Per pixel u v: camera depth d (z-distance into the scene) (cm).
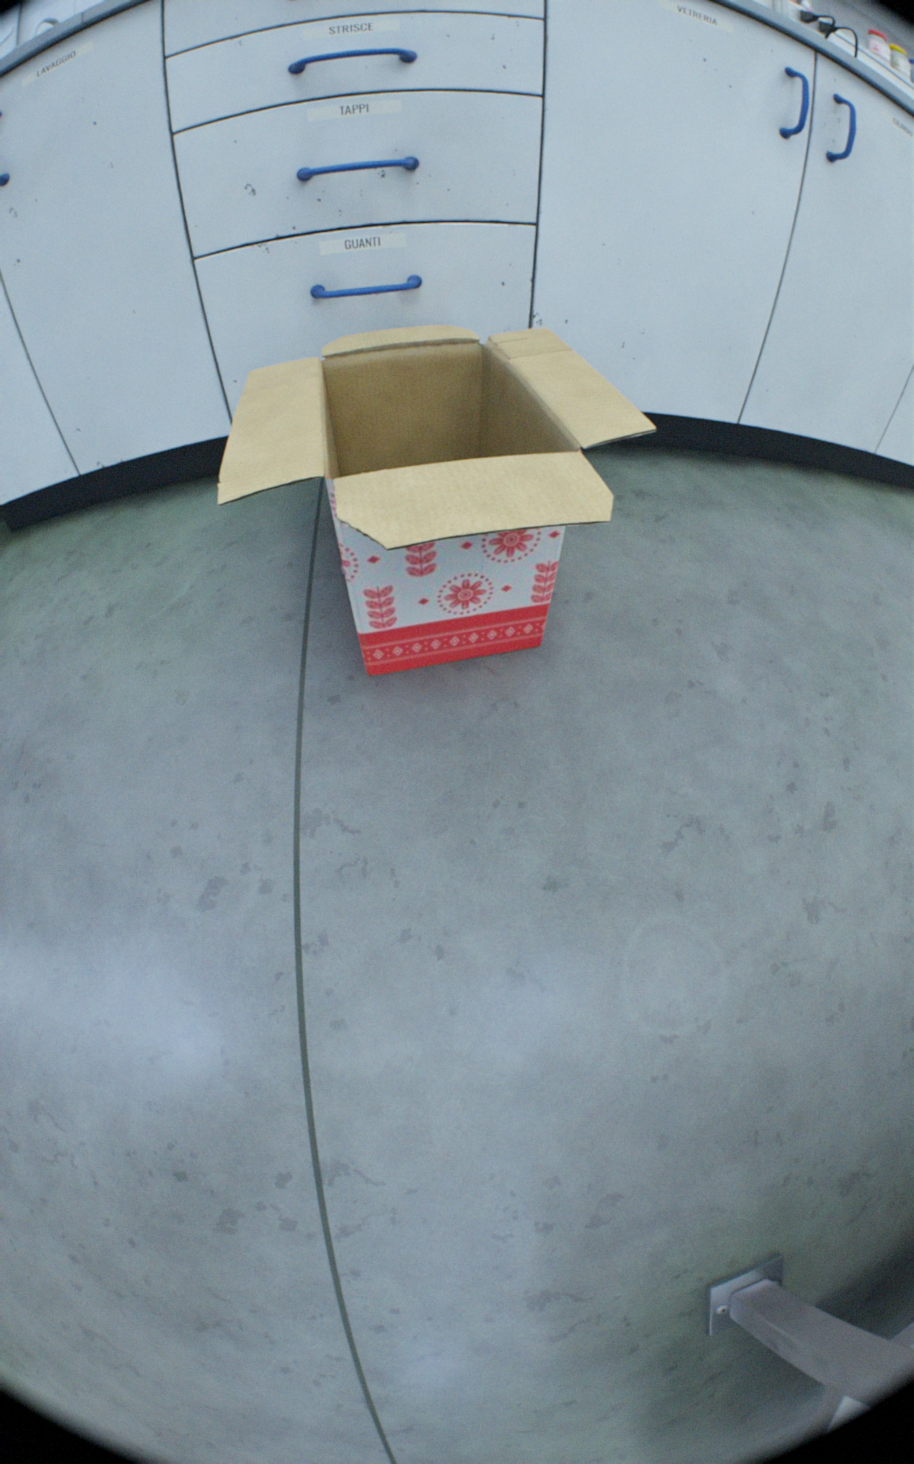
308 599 62.4
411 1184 29.2
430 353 52.3
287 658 57.4
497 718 53.1
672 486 77.3
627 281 52.6
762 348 59.9
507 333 50.9
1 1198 19.7
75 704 54.2
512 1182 29.3
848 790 47.4
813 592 64.6
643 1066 34.4
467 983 39.2
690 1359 13.5
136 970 38.2
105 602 63.7
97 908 41.1
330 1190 28.5
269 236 43.5
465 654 56.2
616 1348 16.7
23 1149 24.8
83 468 65.6
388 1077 34.7
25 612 63.8
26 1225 18.7
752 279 49.5
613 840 45.9
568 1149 30.7
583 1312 20.3
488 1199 28.4
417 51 22.8
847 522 76.2
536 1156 30.6
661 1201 26.9
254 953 40.1
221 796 48.2
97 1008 35.6
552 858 45.1
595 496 33.2
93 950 38.7
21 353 45.1
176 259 42.7
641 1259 23.4
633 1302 20.3
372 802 48.1
